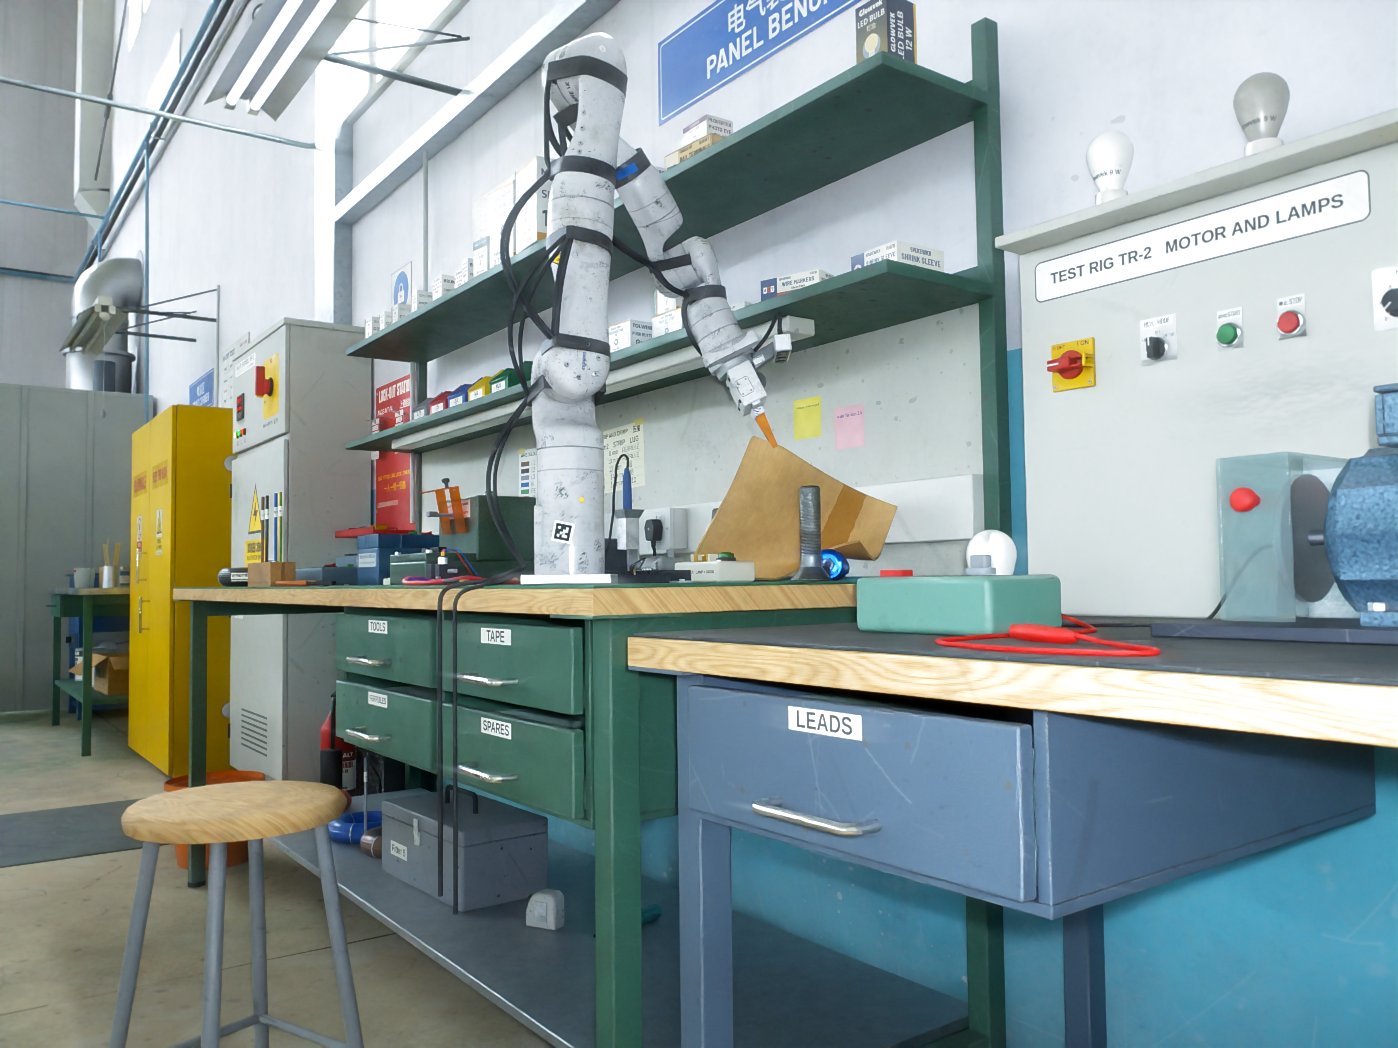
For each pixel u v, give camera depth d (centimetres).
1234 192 124.5
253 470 421.0
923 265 160.9
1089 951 144.0
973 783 77.3
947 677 76.6
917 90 160.1
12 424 729.6
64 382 1134.6
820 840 90.2
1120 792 79.3
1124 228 135.9
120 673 570.1
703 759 103.8
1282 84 122.9
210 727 470.0
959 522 164.9
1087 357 138.7
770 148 181.1
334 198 428.9
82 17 1010.1
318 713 389.2
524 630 134.8
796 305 167.7
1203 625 88.3
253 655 415.7
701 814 106.9
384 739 170.9
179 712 462.9
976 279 168.2
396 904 219.0
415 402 366.9
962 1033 157.8
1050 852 74.2
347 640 190.1
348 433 400.6
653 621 125.8
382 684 200.0
